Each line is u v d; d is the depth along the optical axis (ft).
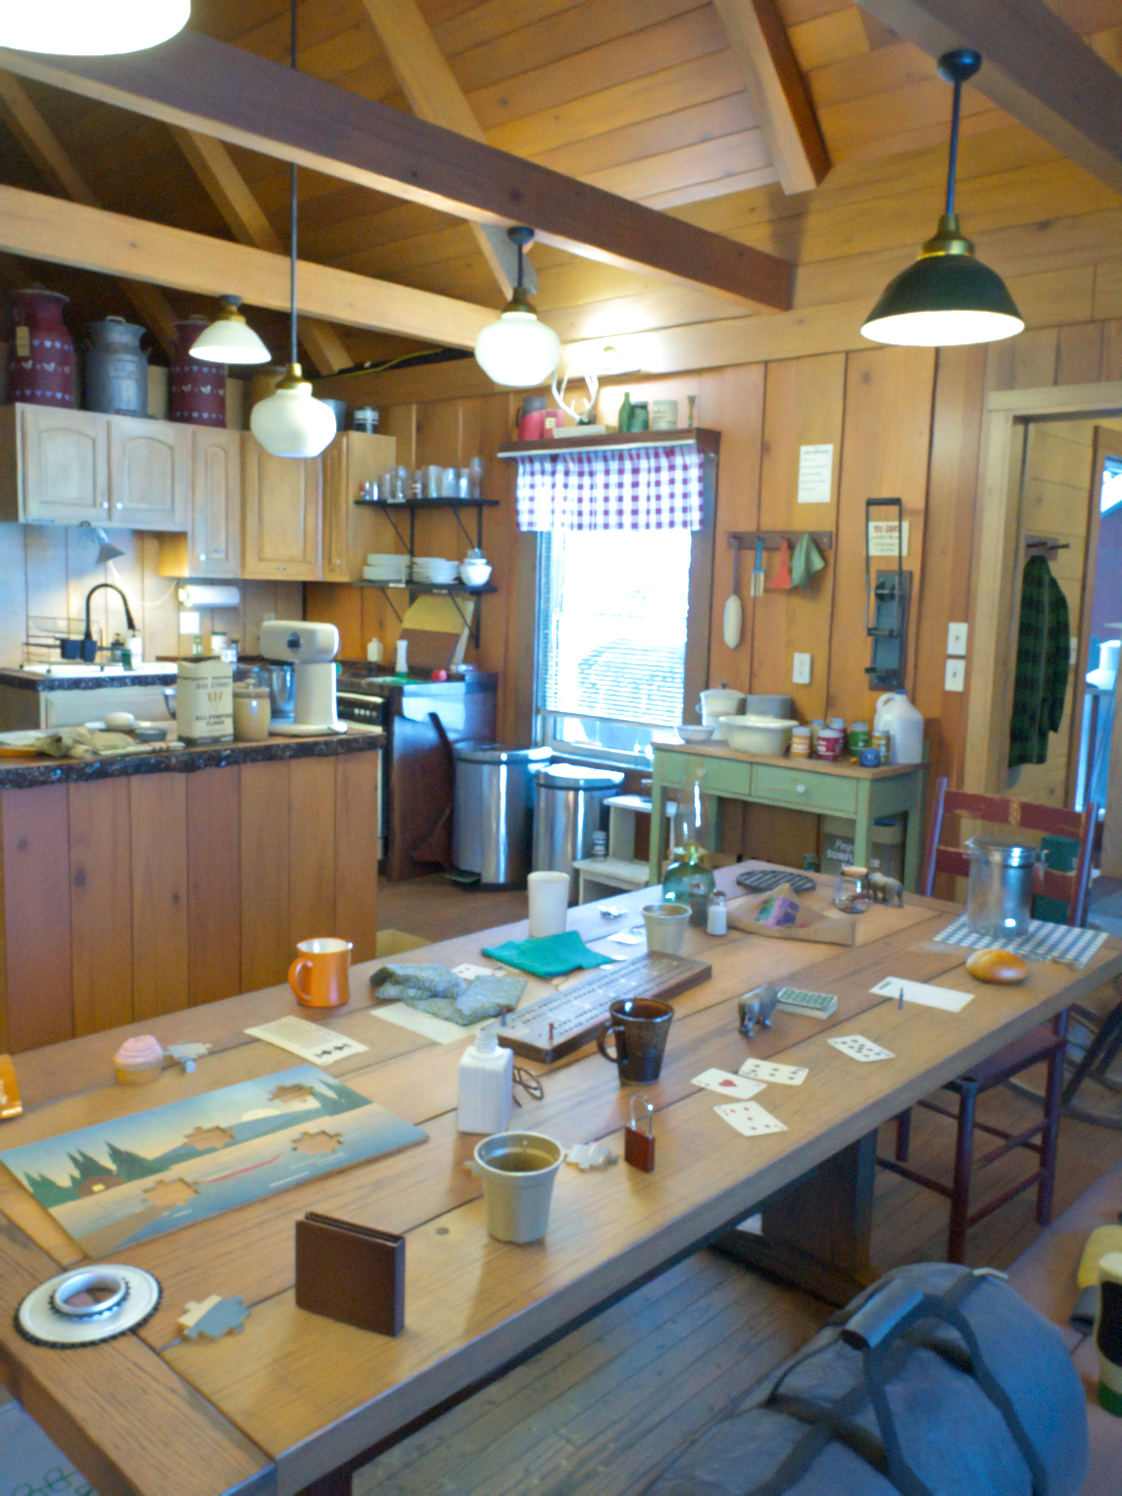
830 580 15.258
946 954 7.437
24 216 13.252
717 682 16.572
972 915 7.936
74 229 13.663
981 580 13.849
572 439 17.325
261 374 20.679
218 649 21.476
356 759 12.546
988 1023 6.266
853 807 13.654
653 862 15.727
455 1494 6.237
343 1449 3.212
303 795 12.107
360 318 16.636
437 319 17.624
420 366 20.137
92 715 18.104
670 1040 5.908
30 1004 10.281
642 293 16.988
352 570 20.494
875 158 14.429
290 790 11.986
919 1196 9.444
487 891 18.176
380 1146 4.688
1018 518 13.878
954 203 13.807
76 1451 3.156
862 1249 7.902
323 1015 6.100
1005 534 13.667
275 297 15.634
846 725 15.318
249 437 20.550
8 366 18.655
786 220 15.313
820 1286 7.995
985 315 8.284
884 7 7.187
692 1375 7.229
